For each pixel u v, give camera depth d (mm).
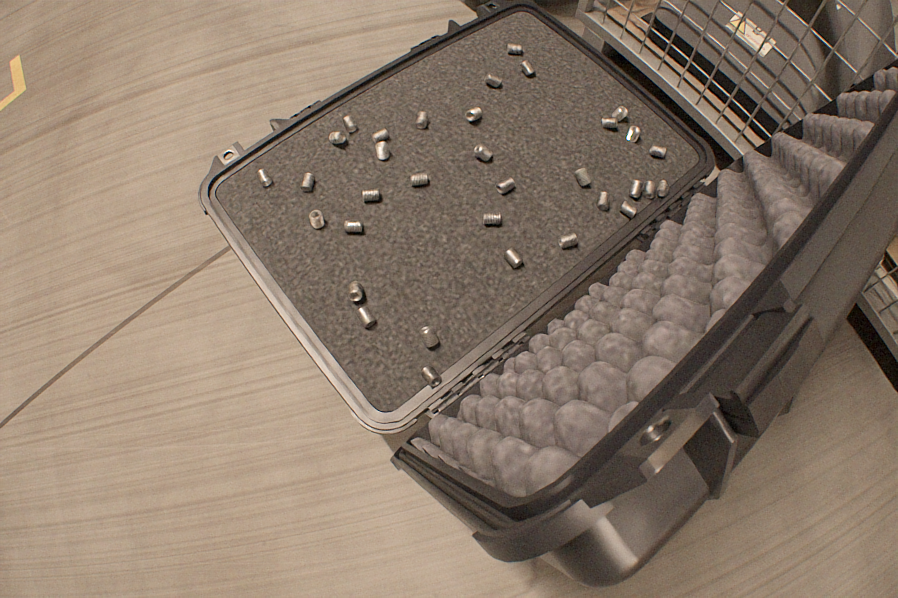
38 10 857
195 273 650
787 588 532
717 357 168
